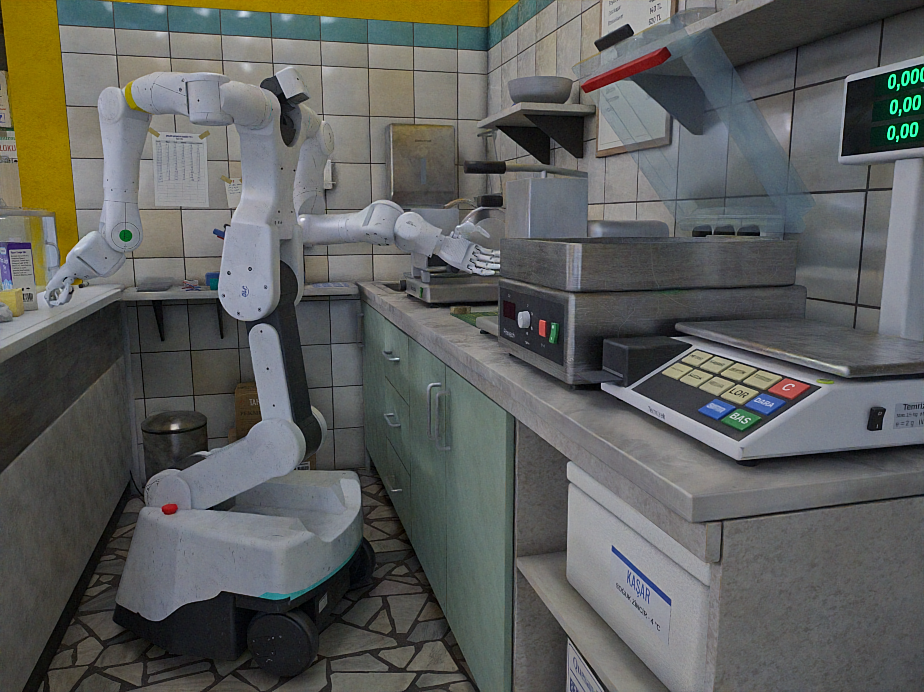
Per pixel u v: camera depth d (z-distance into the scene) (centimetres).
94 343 245.0
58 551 193.2
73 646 196.7
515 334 135.1
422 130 306.7
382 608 215.6
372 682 180.9
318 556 183.5
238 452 190.7
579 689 131.5
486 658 152.4
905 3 110.3
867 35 122.4
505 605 138.8
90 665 188.3
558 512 137.2
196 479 194.9
